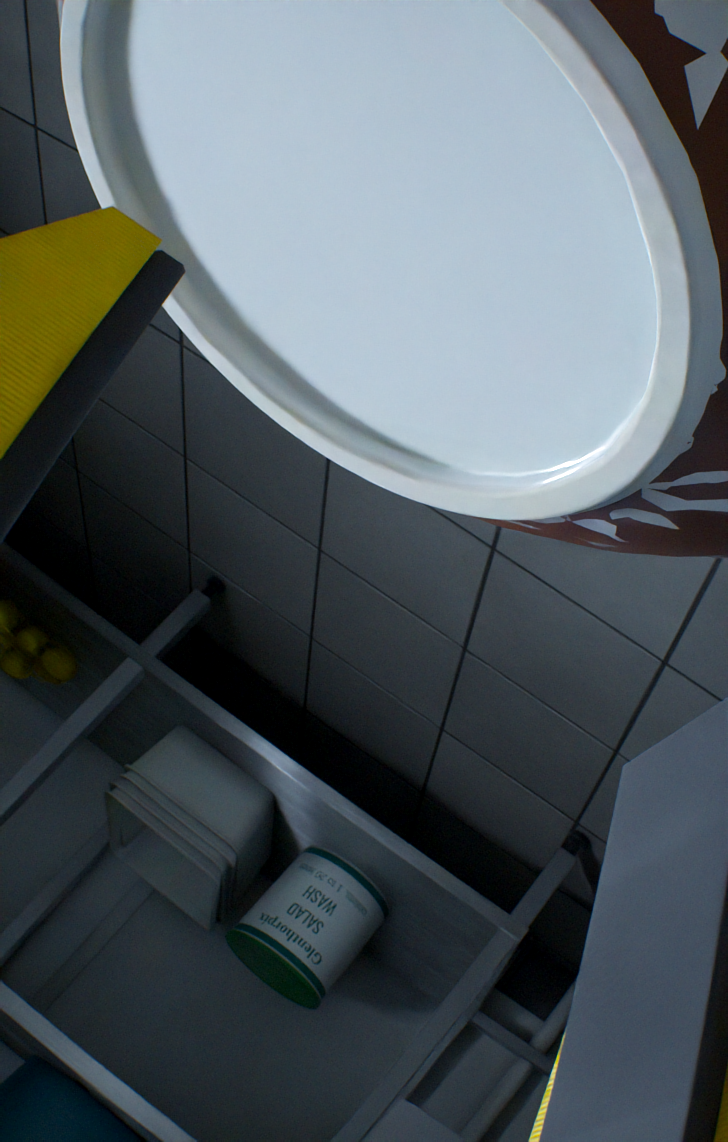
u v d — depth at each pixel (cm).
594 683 214.5
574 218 10.6
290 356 14.4
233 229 13.5
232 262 13.9
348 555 235.2
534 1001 297.5
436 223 11.6
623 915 7.9
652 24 9.0
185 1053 284.8
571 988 293.5
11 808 244.9
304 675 278.8
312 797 251.8
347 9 10.5
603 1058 7.1
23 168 215.7
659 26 9.0
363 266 12.6
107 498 280.9
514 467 13.3
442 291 12.2
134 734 292.3
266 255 13.4
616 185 10.1
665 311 10.3
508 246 11.3
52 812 311.6
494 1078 287.5
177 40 12.0
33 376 6.0
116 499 278.8
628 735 218.6
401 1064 225.5
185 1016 289.3
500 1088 279.8
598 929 8.0
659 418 11.2
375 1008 294.1
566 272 11.1
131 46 12.4
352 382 14.0
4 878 301.9
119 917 299.6
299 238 12.9
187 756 263.9
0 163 219.0
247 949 259.8
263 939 253.2
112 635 263.7
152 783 258.7
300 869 264.0
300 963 251.9
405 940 275.4
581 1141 6.8
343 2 10.5
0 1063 276.5
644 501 12.5
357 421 14.4
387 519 219.8
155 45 12.2
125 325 6.8
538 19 9.1
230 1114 278.5
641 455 11.6
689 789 8.1
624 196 10.1
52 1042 219.7
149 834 290.2
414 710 259.5
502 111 10.3
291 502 235.0
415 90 10.7
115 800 264.0
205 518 259.2
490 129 10.5
